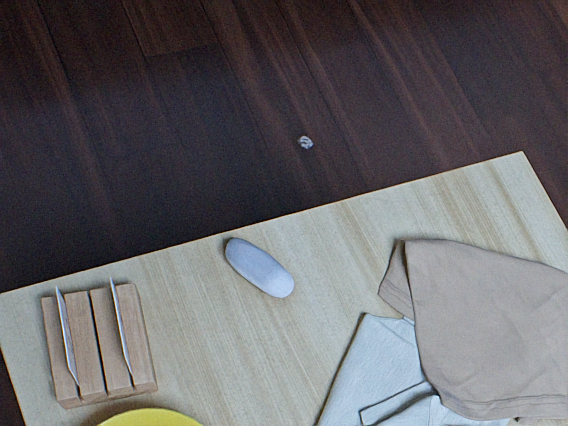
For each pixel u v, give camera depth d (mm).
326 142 1771
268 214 1671
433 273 848
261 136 1740
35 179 1586
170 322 789
